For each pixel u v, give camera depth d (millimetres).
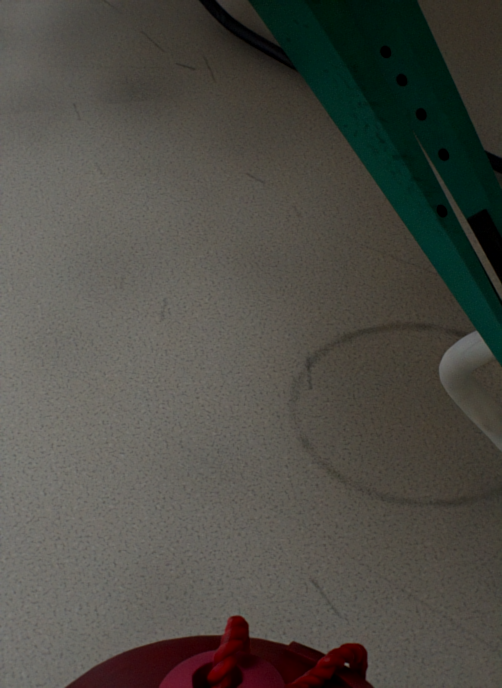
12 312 459
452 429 426
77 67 560
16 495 405
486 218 323
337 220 495
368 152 316
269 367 443
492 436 376
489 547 394
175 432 423
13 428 423
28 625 373
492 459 418
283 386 437
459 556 392
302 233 489
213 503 404
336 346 450
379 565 389
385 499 406
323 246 485
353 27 314
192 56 567
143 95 547
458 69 564
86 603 379
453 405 433
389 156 313
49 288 467
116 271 474
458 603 381
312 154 521
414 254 483
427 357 448
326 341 452
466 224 495
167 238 486
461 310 463
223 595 381
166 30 581
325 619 376
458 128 324
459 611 379
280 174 513
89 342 450
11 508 401
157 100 544
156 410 429
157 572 386
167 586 383
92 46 571
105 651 368
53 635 371
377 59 329
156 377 439
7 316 457
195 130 531
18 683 360
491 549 394
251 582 385
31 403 430
